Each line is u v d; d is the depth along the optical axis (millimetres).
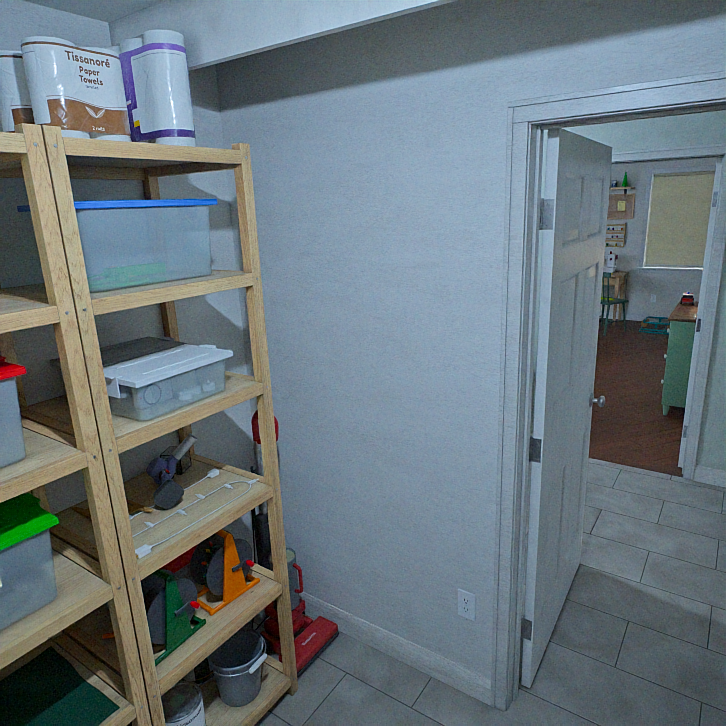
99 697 1566
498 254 1645
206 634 1788
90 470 1342
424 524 2063
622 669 2215
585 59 1392
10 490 1195
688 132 3203
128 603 1479
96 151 1259
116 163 1669
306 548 2489
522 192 1550
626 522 3206
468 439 1863
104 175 1766
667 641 2344
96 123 1344
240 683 1975
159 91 1487
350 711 2080
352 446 2174
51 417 1568
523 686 2156
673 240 7766
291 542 2539
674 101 1299
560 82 1437
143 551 1541
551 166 1621
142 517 1744
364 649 2368
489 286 1686
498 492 1828
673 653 2282
